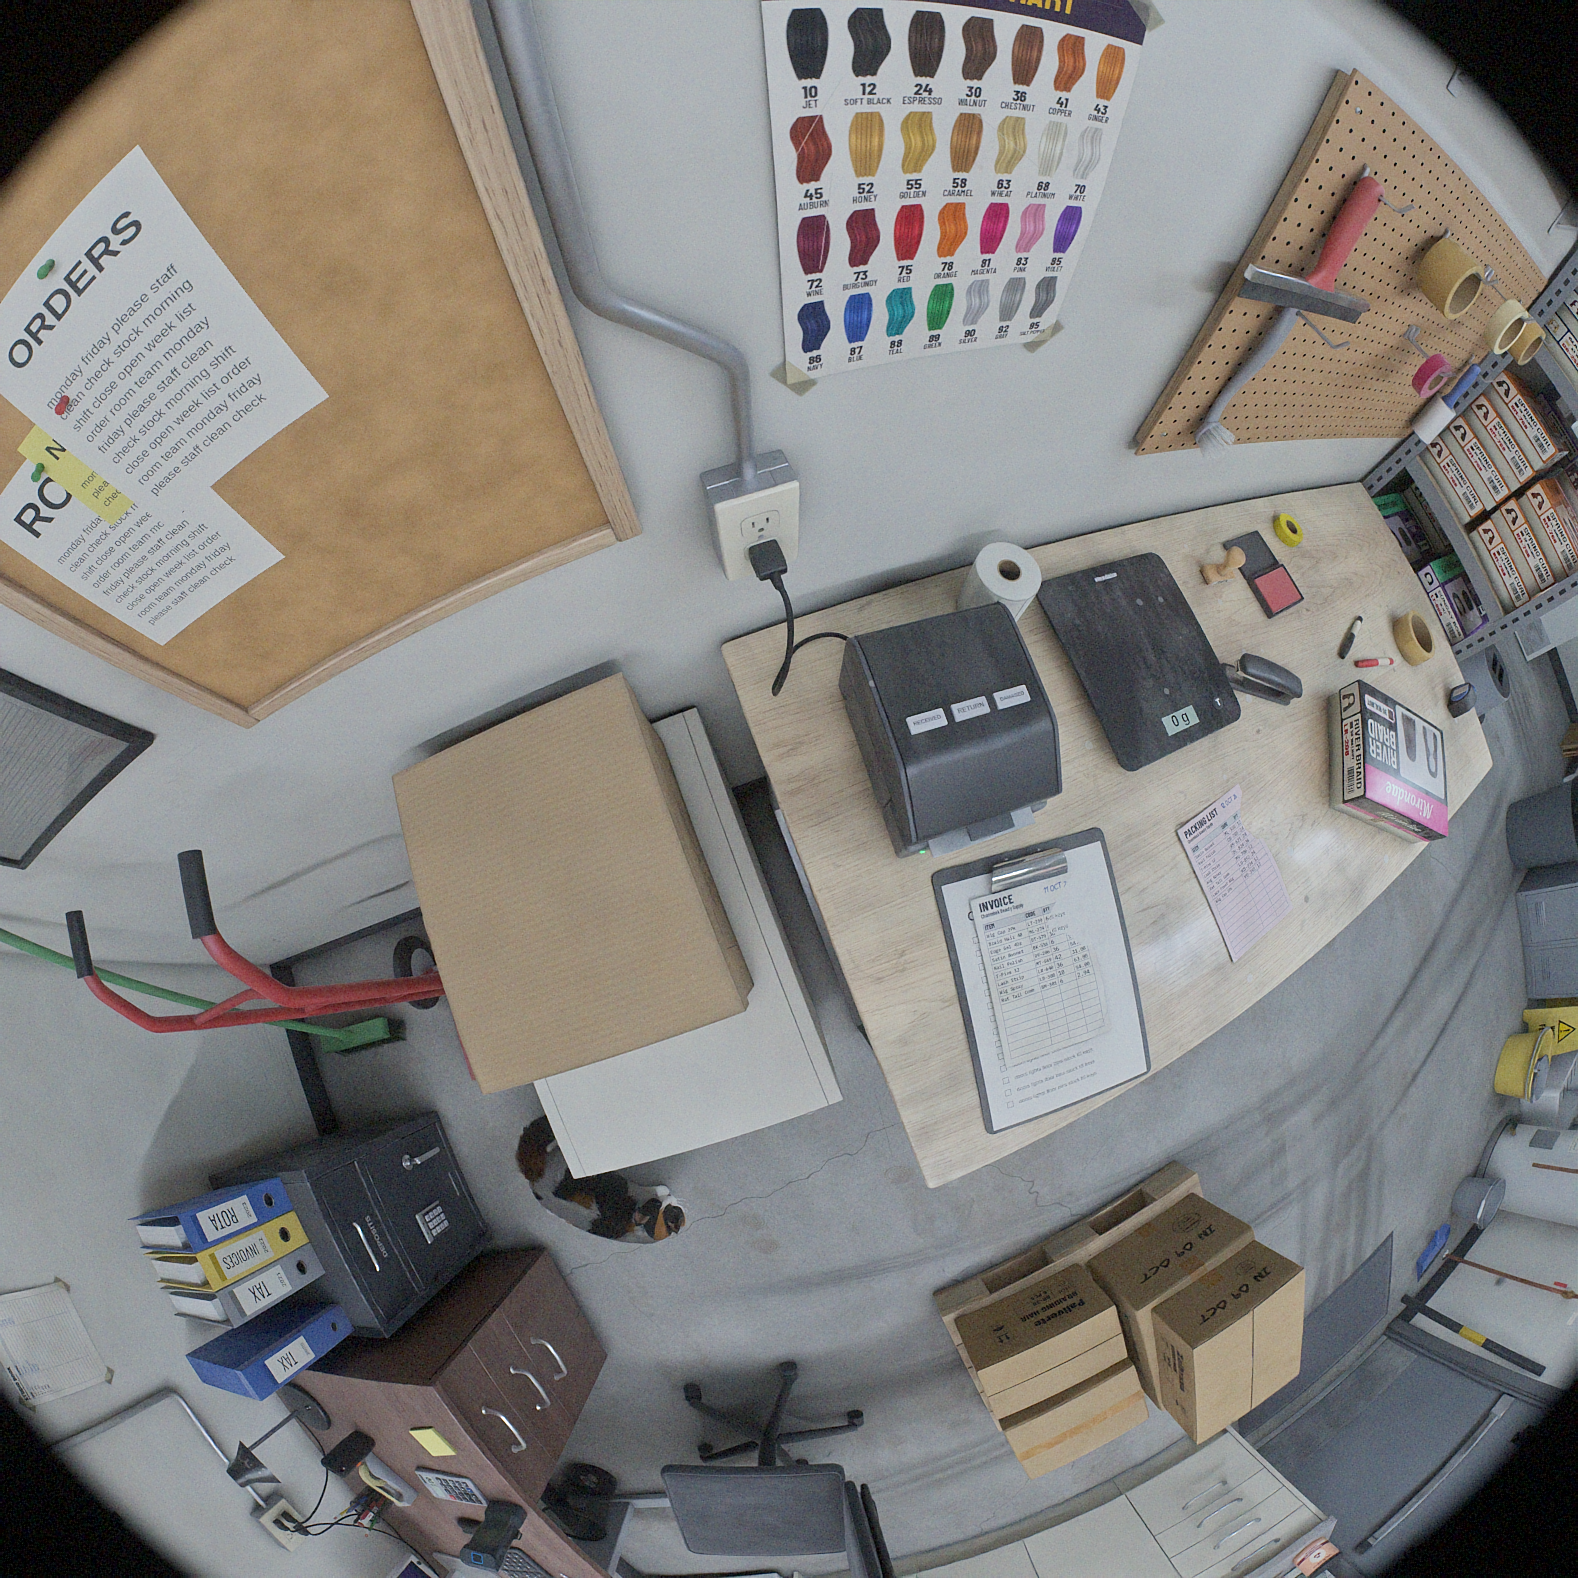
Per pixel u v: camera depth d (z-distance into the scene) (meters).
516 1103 1.437
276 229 0.127
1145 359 0.448
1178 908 0.674
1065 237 0.292
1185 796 0.705
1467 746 0.715
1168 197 0.249
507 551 0.441
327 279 0.171
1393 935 1.468
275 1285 0.636
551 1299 1.181
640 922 0.604
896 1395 1.213
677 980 0.592
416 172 0.143
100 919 0.624
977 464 0.575
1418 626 0.738
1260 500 0.817
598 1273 1.324
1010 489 0.641
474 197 0.172
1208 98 0.147
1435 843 1.533
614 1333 1.275
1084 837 0.693
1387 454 0.759
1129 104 0.171
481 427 0.318
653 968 0.595
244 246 0.123
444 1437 0.588
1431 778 0.616
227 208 0.099
